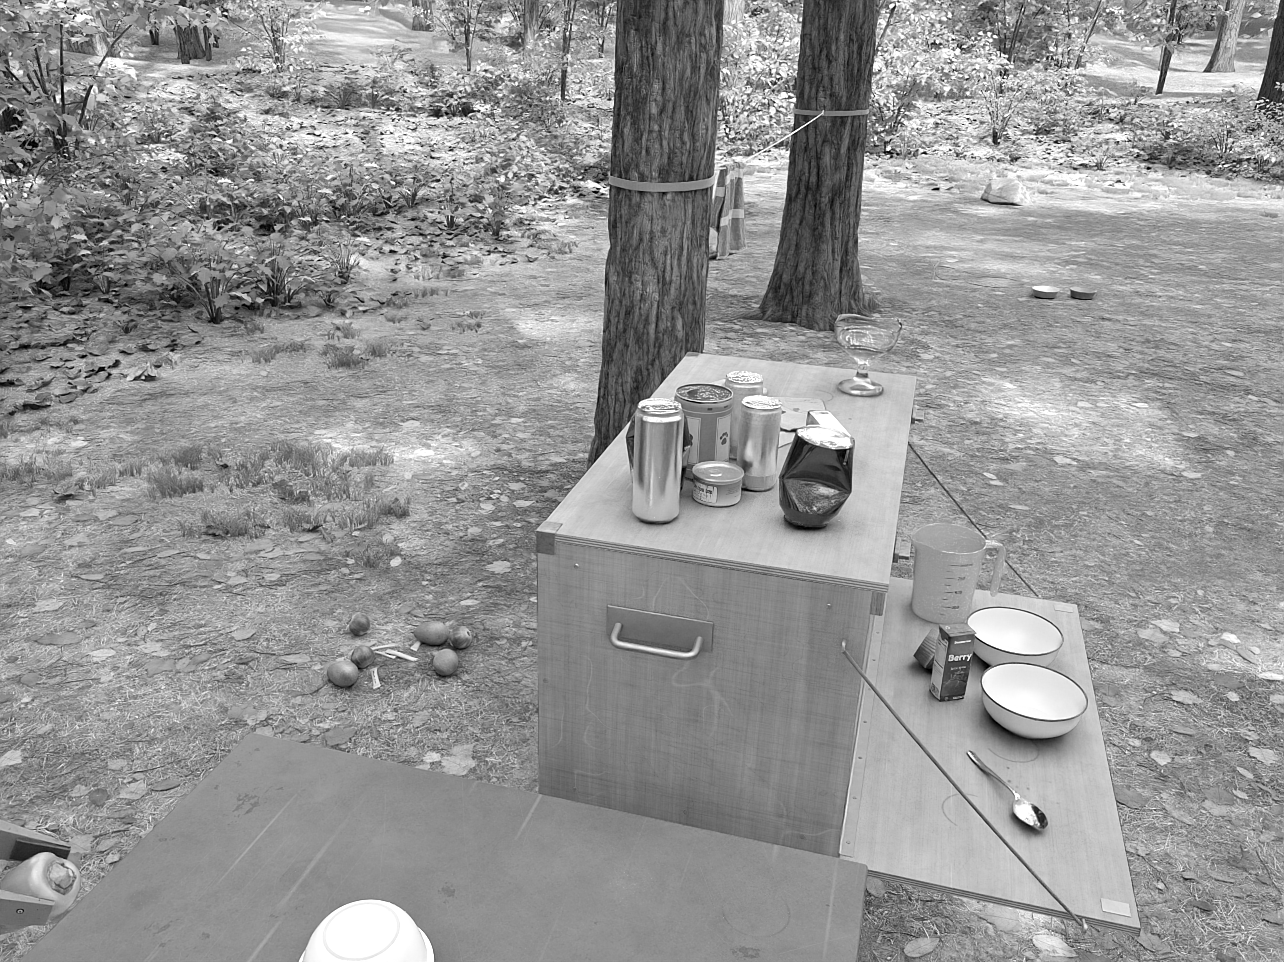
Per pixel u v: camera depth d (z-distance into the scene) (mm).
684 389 1436
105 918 1042
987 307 7062
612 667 1329
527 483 4192
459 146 13238
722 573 1238
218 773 1244
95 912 1049
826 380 1858
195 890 1078
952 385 5493
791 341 6173
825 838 1337
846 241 6387
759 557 1236
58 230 7106
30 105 4840
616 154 3273
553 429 4751
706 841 1163
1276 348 6313
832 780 1302
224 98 13395
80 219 7245
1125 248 9138
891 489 1428
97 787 2497
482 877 1105
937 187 12304
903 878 1327
